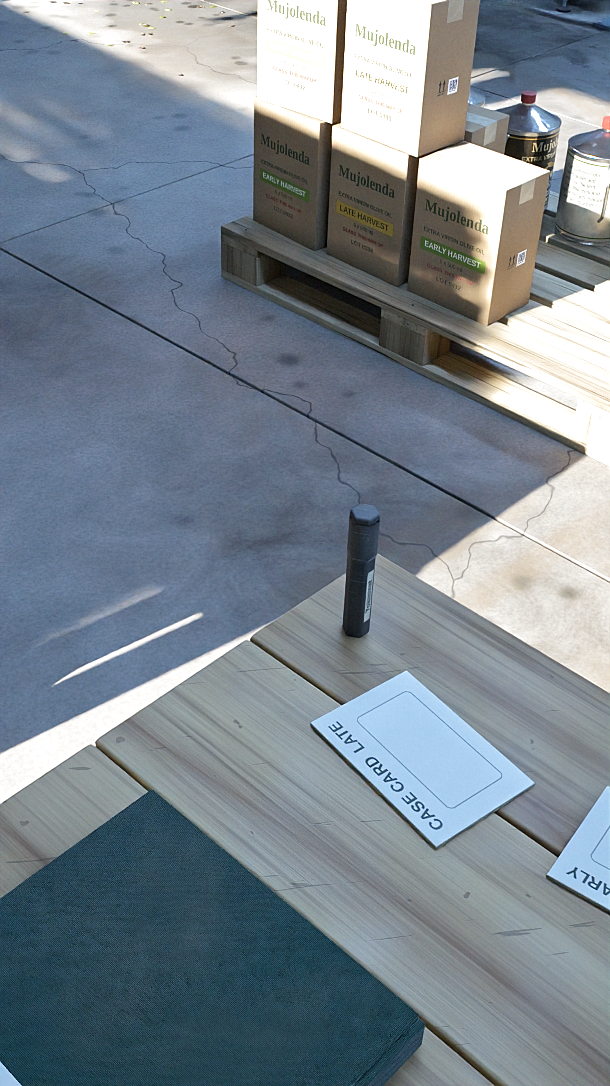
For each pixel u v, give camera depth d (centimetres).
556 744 80.6
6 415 254.6
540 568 221.0
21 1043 60.7
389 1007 62.8
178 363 273.4
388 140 259.7
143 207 338.6
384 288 275.2
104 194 344.7
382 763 78.4
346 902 70.5
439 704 82.6
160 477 239.2
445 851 73.5
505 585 217.0
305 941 65.7
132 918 66.5
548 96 421.8
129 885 68.1
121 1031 61.3
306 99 271.2
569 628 208.7
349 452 248.0
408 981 66.7
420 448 250.0
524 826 75.2
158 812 72.1
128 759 78.4
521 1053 63.6
